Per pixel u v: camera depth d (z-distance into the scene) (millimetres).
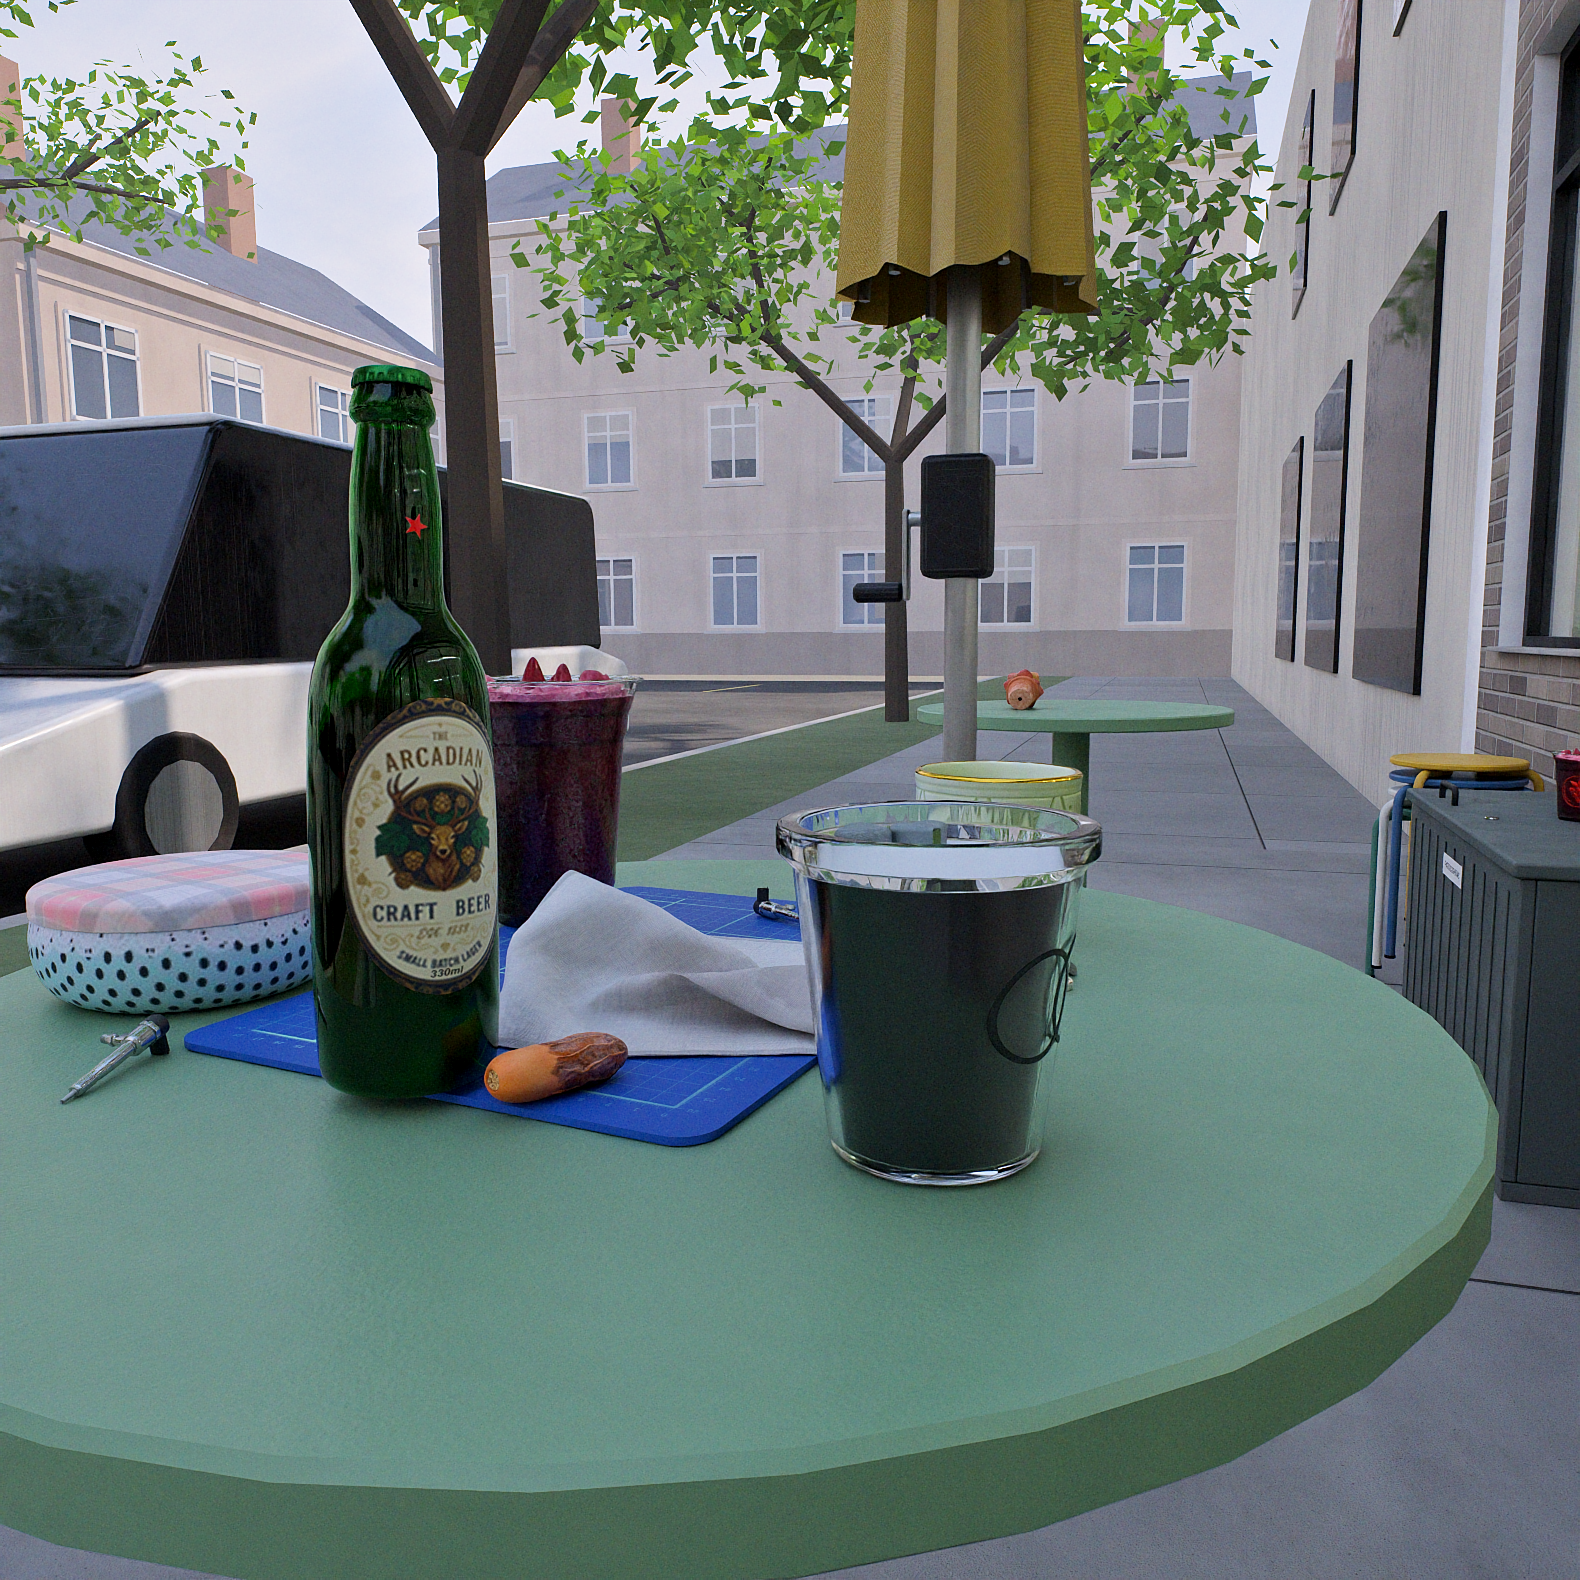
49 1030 465
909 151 1293
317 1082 409
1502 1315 1573
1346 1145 354
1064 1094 395
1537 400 3756
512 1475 219
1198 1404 249
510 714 580
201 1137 365
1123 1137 361
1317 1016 473
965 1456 230
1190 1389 247
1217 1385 250
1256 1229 305
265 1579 223
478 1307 272
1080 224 1293
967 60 1261
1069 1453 237
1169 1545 1181
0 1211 318
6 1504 237
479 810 384
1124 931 609
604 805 609
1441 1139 358
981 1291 277
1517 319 3761
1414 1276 292
